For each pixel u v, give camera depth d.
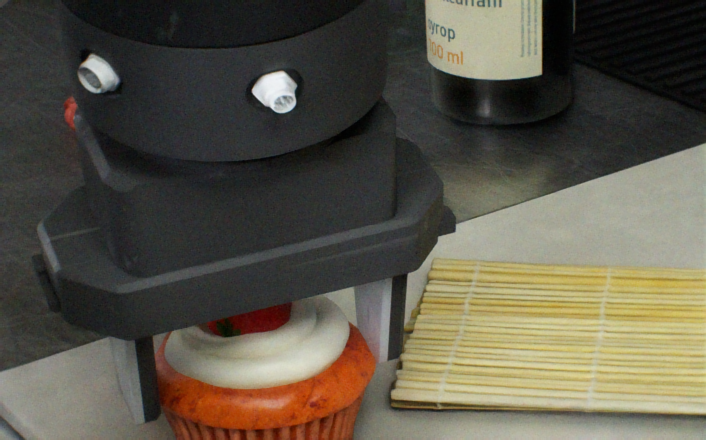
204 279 0.542
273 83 0.477
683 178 0.849
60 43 1.084
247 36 0.465
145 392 0.590
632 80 0.989
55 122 0.972
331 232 0.550
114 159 0.520
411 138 0.933
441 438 0.656
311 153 0.519
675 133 0.925
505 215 0.821
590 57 1.022
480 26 0.912
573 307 0.727
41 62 1.056
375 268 0.564
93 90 0.488
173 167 0.515
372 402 0.680
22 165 0.922
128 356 0.572
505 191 0.871
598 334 0.706
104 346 0.727
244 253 0.544
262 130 0.488
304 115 0.490
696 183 0.843
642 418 0.663
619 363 0.684
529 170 0.891
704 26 1.052
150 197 0.516
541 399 0.661
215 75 0.473
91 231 0.554
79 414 0.681
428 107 0.970
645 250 0.784
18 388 0.700
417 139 0.932
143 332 0.549
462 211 0.853
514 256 0.784
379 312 0.602
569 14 0.956
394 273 0.569
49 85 1.022
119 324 0.545
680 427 0.656
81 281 0.539
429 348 0.698
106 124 0.501
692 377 0.673
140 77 0.478
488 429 0.660
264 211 0.535
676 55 1.012
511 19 0.908
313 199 0.538
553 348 0.696
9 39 1.094
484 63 0.921
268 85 0.476
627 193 0.837
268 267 0.548
